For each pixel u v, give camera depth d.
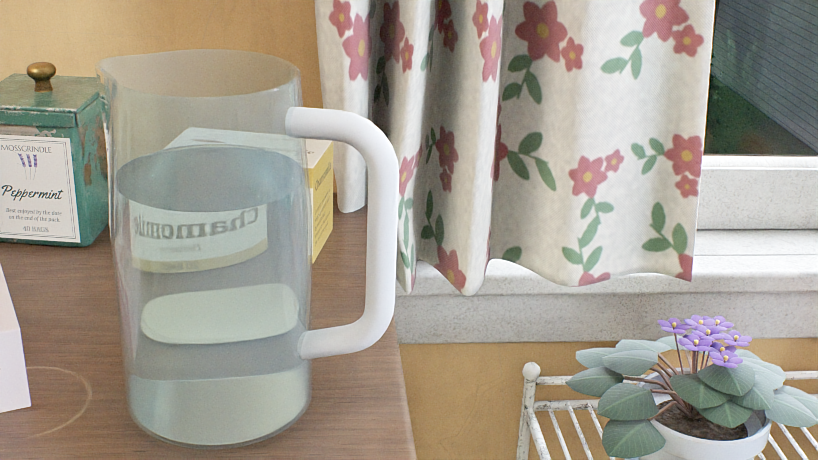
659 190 0.870
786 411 0.791
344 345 0.521
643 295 0.999
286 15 0.867
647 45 0.819
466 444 1.073
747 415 0.759
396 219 0.493
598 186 0.841
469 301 0.984
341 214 0.816
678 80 0.830
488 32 0.764
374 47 0.826
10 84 0.739
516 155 0.879
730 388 0.764
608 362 0.849
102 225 0.762
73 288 0.681
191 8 0.857
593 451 1.093
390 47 0.808
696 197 0.851
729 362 0.774
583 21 0.777
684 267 0.878
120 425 0.540
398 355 0.621
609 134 0.826
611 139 0.829
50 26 0.852
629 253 0.889
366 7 0.769
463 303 0.984
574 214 0.847
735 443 0.765
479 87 0.782
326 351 0.526
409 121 0.792
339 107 0.786
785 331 1.032
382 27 0.822
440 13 0.831
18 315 0.644
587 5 0.770
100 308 0.657
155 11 0.855
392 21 0.798
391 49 0.806
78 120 0.693
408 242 0.842
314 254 0.731
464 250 0.844
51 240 0.735
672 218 0.873
